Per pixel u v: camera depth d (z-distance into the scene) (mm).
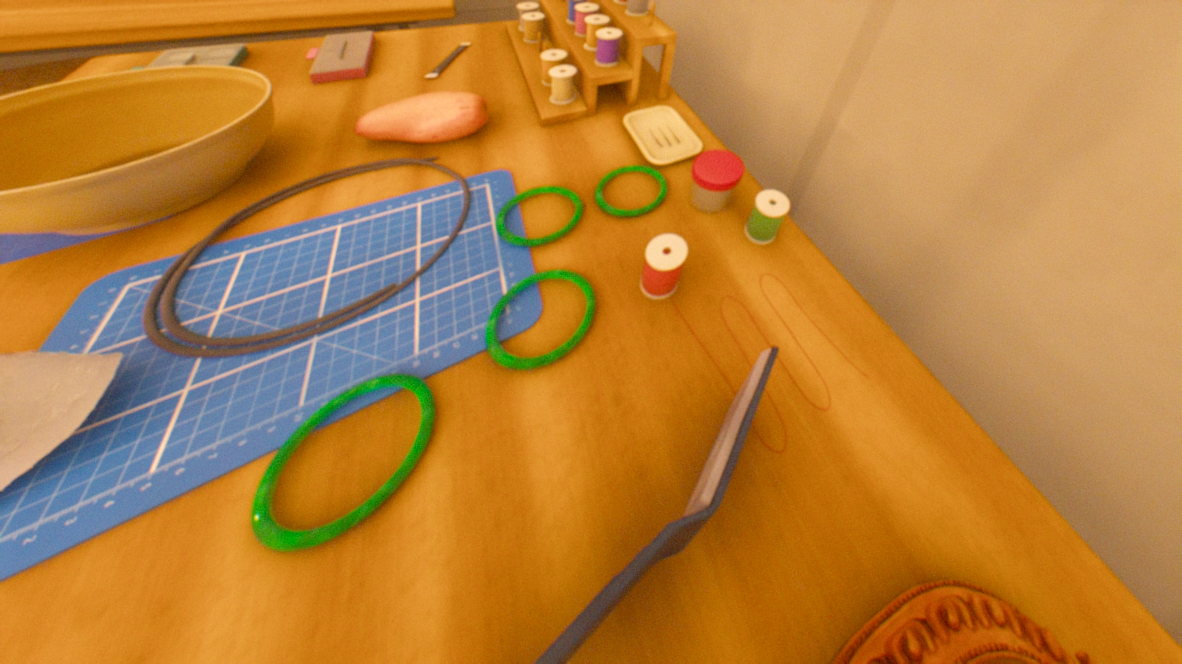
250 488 199
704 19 785
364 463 211
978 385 418
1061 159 334
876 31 466
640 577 180
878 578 199
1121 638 193
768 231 357
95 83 332
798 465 234
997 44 363
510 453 222
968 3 379
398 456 215
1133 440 317
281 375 237
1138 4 284
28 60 969
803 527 212
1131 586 330
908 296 477
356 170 378
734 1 692
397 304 280
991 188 383
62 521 181
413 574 182
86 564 174
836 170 546
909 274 471
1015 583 204
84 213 264
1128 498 324
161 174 280
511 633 172
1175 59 273
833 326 309
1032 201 356
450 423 230
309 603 172
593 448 228
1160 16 276
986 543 215
